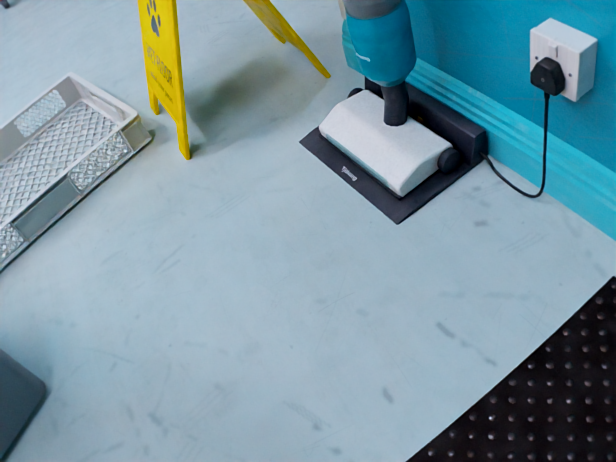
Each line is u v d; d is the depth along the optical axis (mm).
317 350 925
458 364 850
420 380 850
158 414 918
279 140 1270
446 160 1046
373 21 912
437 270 964
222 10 1733
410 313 926
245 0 1385
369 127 1129
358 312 951
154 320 1042
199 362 963
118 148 1407
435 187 1065
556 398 775
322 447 821
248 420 875
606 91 765
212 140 1330
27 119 1512
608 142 822
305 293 1000
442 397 824
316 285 1005
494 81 979
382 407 838
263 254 1078
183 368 963
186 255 1124
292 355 930
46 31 2025
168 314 1043
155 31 1218
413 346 888
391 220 1054
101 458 888
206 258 1106
